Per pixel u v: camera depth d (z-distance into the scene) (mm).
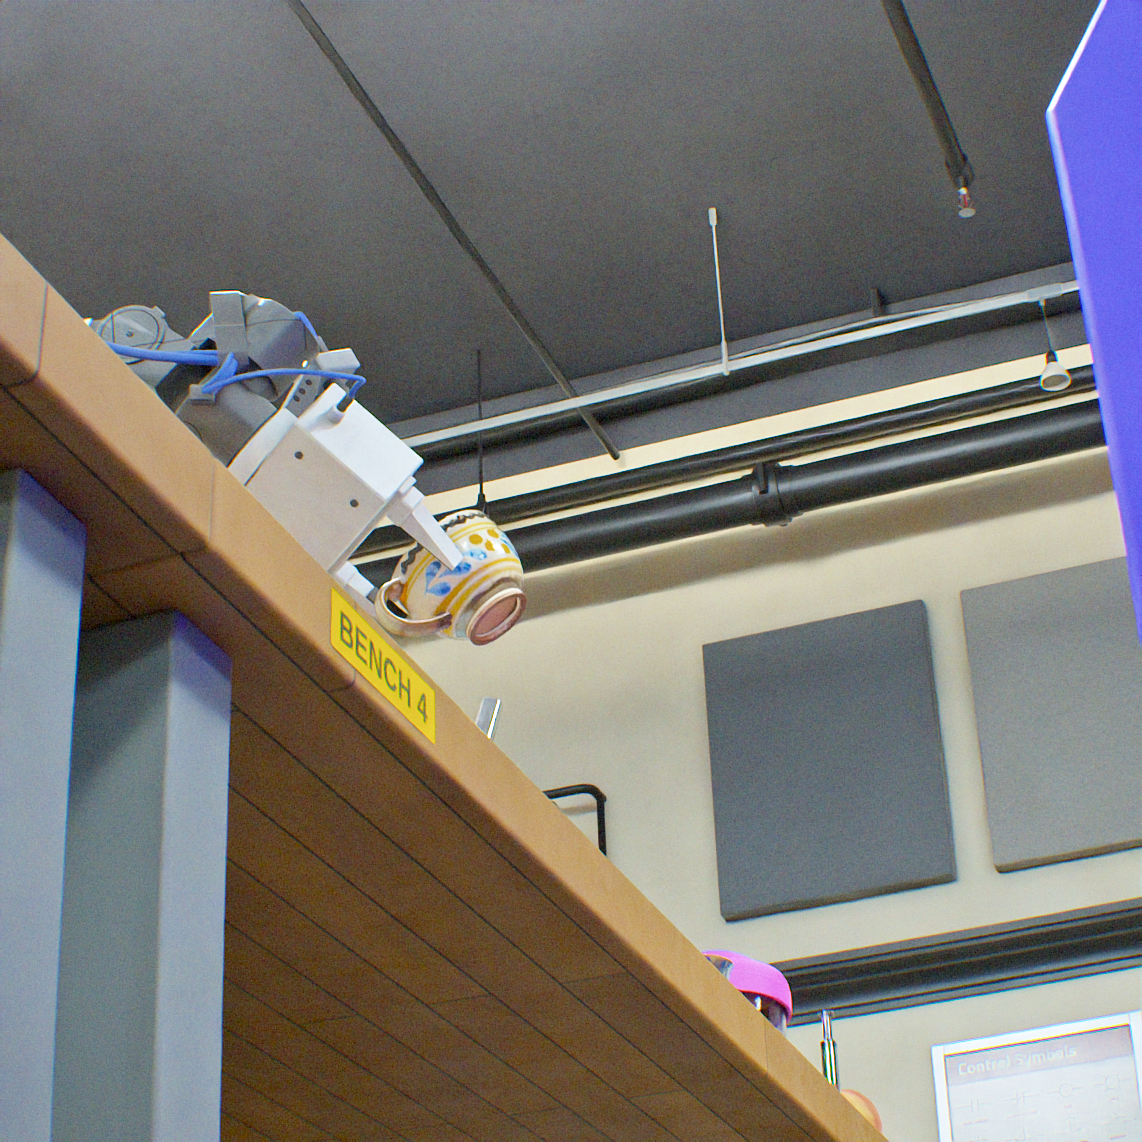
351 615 1066
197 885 950
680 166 6128
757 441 6644
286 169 6079
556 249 6414
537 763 6507
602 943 1336
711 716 6326
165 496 918
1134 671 5949
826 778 6123
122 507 918
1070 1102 5545
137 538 939
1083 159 1008
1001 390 6435
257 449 1681
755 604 6493
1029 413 6027
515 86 5838
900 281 6588
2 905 811
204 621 999
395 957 1344
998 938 5718
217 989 946
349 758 1117
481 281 6525
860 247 6448
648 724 6441
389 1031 1455
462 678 6720
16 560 870
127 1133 879
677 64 5788
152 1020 898
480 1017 1437
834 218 6335
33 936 826
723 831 6158
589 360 6869
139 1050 894
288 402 1736
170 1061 897
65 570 904
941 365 6631
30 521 886
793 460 6661
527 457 6992
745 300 6643
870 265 6520
